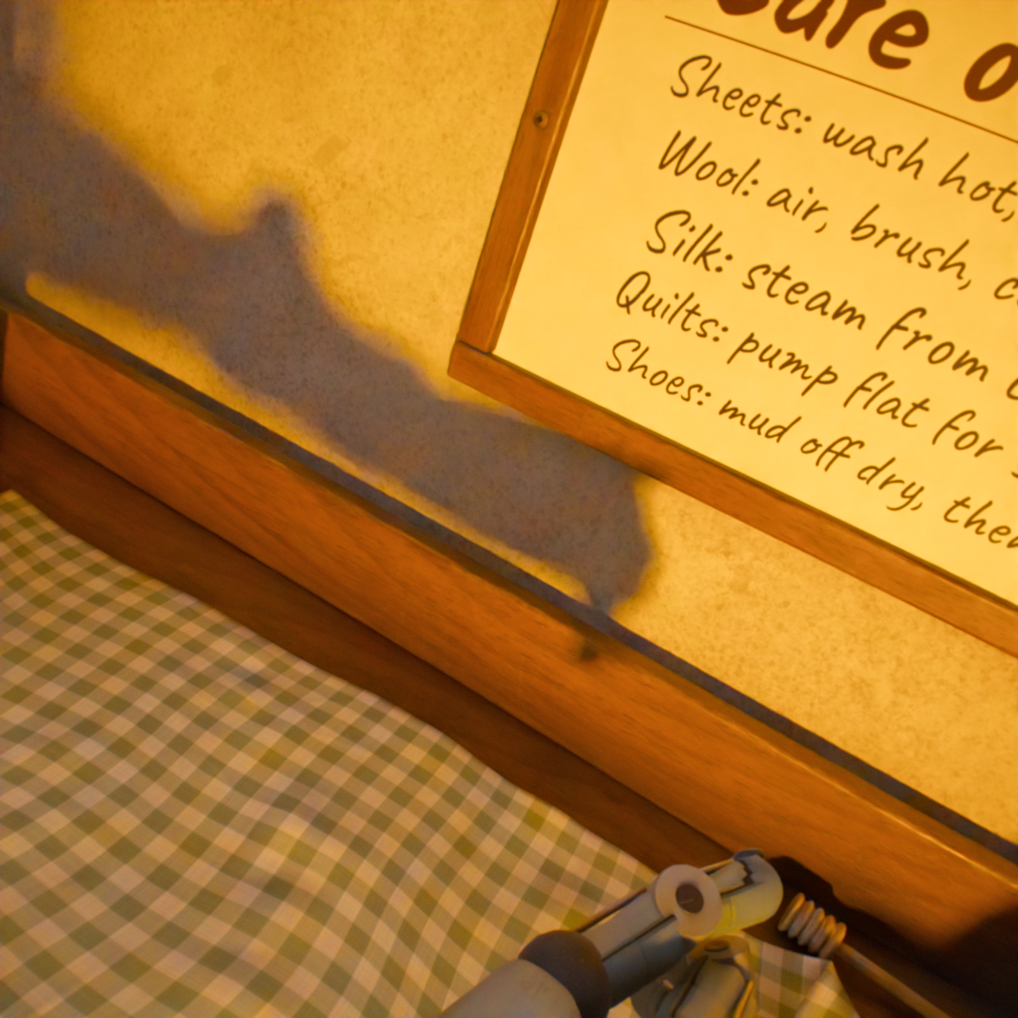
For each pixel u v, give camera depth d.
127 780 0.383
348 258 0.505
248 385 0.563
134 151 0.551
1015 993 0.417
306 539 0.534
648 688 0.459
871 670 0.440
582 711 0.481
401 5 0.450
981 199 0.357
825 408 0.406
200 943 0.330
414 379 0.508
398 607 0.517
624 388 0.445
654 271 0.422
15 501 0.528
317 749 0.434
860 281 0.385
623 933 0.200
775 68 0.377
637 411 0.445
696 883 0.211
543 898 0.399
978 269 0.364
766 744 0.440
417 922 0.369
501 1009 0.176
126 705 0.420
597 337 0.443
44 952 0.307
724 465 0.432
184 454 0.558
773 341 0.408
